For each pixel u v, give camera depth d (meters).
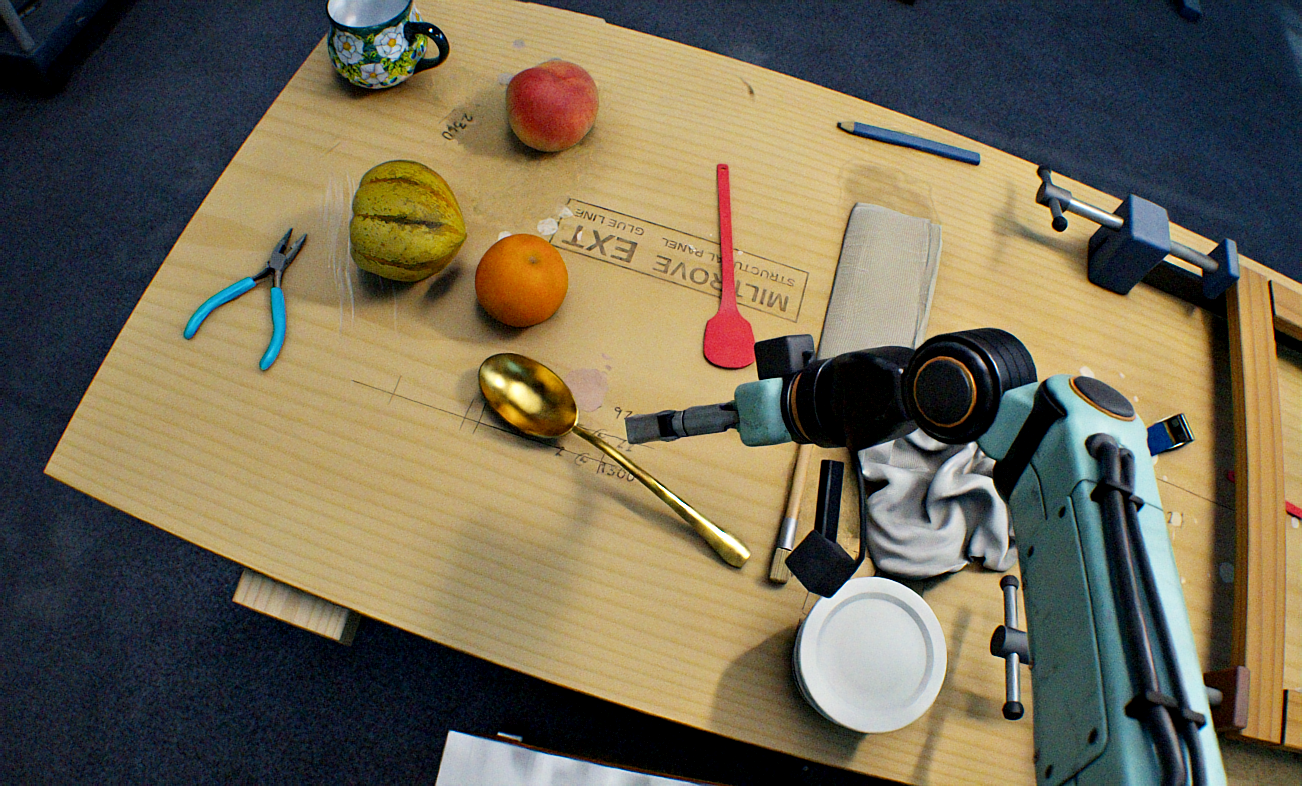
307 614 0.536
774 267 0.677
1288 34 2.325
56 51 1.464
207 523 0.535
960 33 1.977
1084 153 1.851
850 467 0.611
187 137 1.566
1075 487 0.262
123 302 1.393
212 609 1.195
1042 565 0.264
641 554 0.566
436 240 0.573
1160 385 0.680
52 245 1.424
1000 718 0.544
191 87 1.625
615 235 0.672
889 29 1.940
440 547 0.551
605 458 0.592
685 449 0.602
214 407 0.570
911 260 0.675
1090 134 1.885
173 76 1.635
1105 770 0.182
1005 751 0.534
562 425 0.587
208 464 0.552
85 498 1.234
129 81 1.619
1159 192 1.837
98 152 1.528
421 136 0.694
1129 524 0.242
